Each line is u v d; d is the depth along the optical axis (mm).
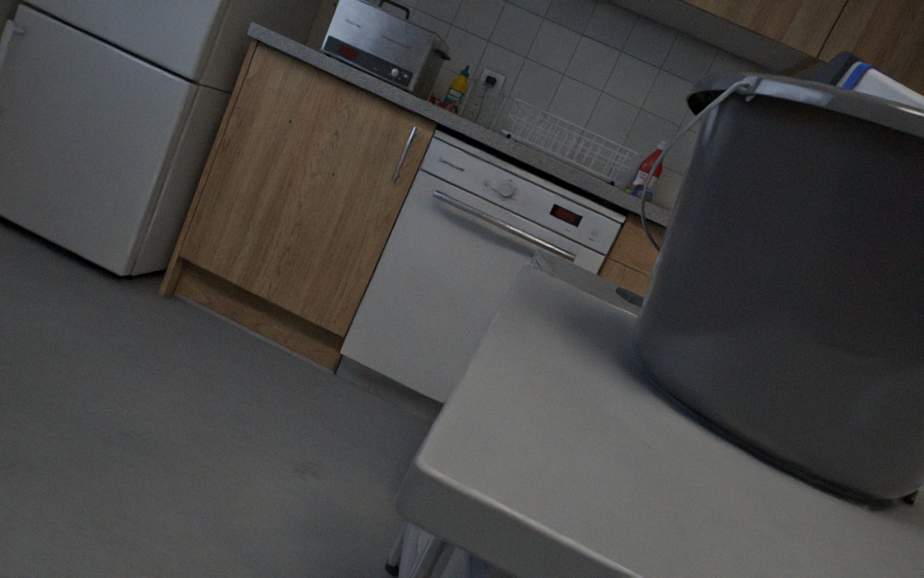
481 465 286
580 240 1967
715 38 2294
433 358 2091
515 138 2272
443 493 264
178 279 2274
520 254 2004
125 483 1325
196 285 2271
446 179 2007
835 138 441
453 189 2011
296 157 2089
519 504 268
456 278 2045
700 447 456
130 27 2016
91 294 2028
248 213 2138
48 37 2063
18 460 1259
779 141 469
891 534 458
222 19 2033
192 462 1478
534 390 416
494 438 320
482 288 2037
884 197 426
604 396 473
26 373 1521
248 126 2100
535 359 486
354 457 1796
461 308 2055
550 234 1982
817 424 466
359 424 1986
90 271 2179
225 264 2174
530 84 2501
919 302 429
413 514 267
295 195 2105
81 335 1780
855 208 435
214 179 2142
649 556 274
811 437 469
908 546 448
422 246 2049
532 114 2408
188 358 1914
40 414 1409
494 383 396
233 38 2117
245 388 1893
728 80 499
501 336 506
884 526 469
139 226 2104
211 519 1334
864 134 429
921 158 414
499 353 460
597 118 2479
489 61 2514
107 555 1141
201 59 2009
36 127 2110
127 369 1720
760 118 485
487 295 2037
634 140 2468
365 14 2160
